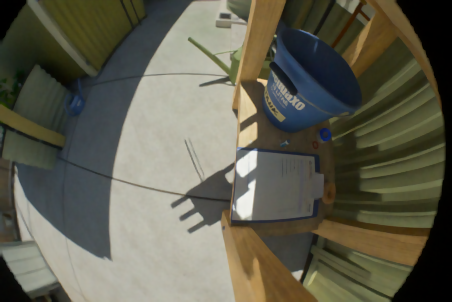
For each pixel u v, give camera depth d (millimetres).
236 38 764
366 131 300
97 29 531
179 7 1111
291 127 359
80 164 614
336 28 315
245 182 369
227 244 286
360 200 278
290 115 307
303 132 412
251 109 433
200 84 720
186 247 514
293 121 321
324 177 369
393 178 138
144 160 618
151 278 454
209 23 928
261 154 388
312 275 356
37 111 375
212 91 706
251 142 405
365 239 122
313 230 339
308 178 365
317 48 244
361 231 148
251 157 386
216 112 673
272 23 211
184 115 672
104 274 424
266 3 161
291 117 311
